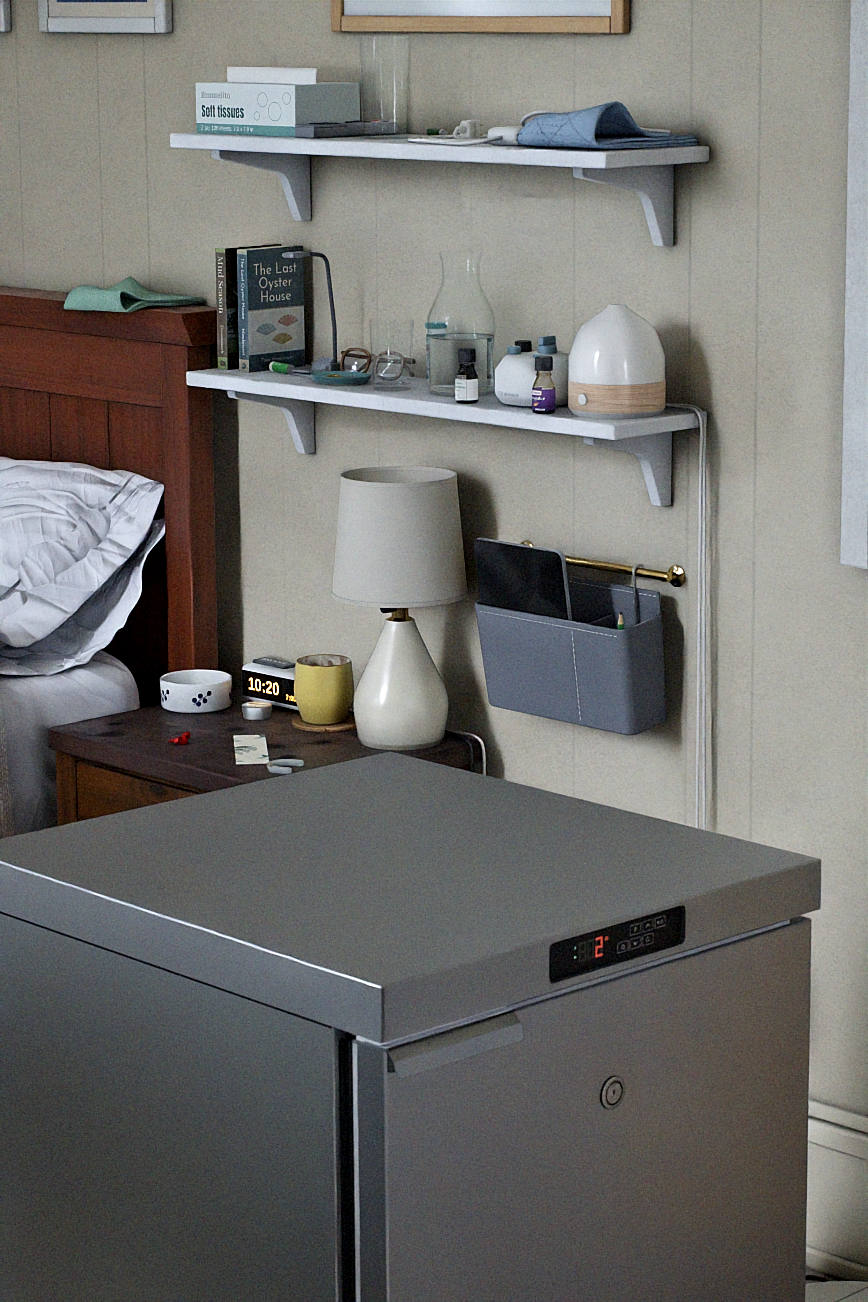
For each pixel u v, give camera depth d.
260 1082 2.971
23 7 5.031
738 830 4.205
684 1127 3.145
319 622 4.744
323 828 3.349
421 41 4.408
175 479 4.770
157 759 4.407
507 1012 2.945
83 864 3.219
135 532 4.804
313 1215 2.941
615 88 4.165
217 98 4.485
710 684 4.202
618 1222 3.097
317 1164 2.926
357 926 3.000
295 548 4.758
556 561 4.205
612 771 4.355
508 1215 2.987
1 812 4.534
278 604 4.805
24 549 4.756
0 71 5.098
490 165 4.349
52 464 4.935
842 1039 4.130
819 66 3.921
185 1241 3.095
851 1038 4.119
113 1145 3.161
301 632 4.776
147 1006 3.084
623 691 4.185
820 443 4.008
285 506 4.760
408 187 4.470
